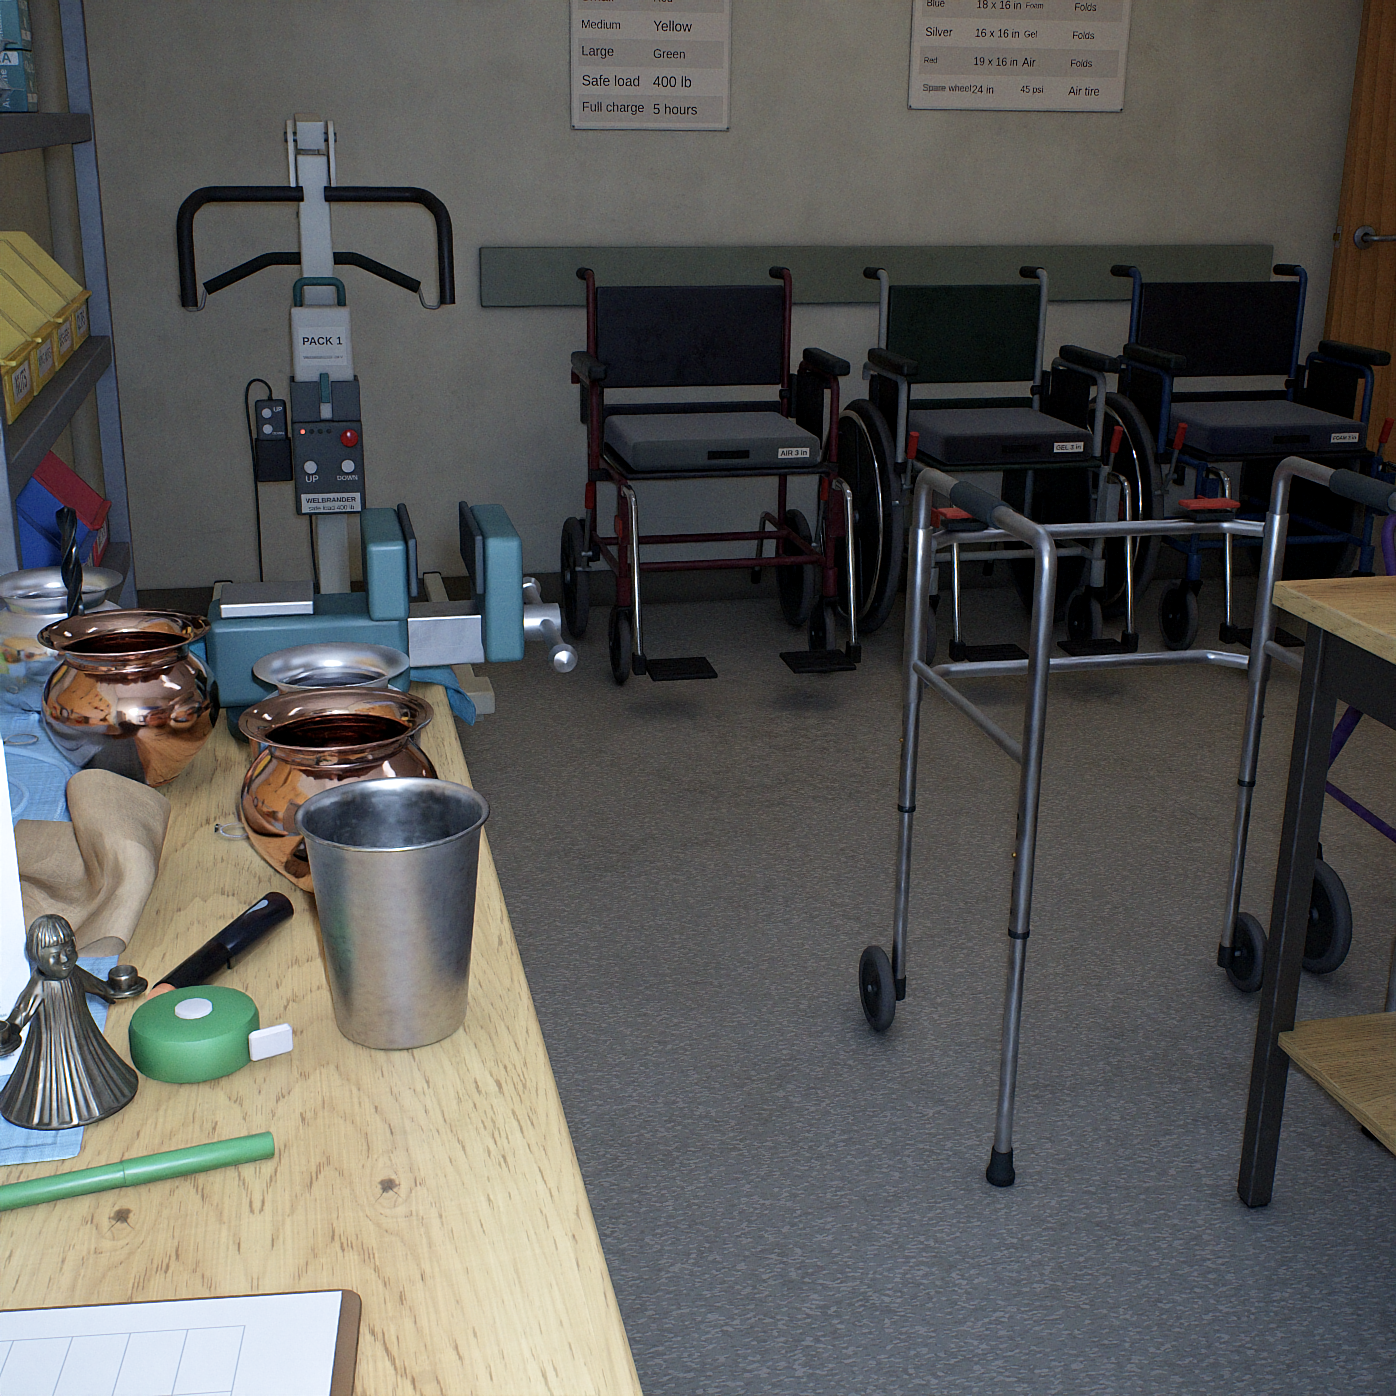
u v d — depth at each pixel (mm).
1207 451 4396
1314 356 4773
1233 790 3606
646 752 3778
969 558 4359
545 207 4547
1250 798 2664
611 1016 2668
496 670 4323
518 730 3903
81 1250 641
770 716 4016
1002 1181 2250
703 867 3203
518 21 4394
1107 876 3187
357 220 4455
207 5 4229
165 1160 681
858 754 3783
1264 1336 1982
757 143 4615
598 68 4465
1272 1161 2196
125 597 2188
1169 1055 2577
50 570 1234
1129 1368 1928
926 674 2411
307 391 3305
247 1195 675
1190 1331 1989
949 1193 2239
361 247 4477
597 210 4578
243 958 851
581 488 4795
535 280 4580
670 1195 2227
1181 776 3680
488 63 4409
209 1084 751
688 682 4250
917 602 2438
